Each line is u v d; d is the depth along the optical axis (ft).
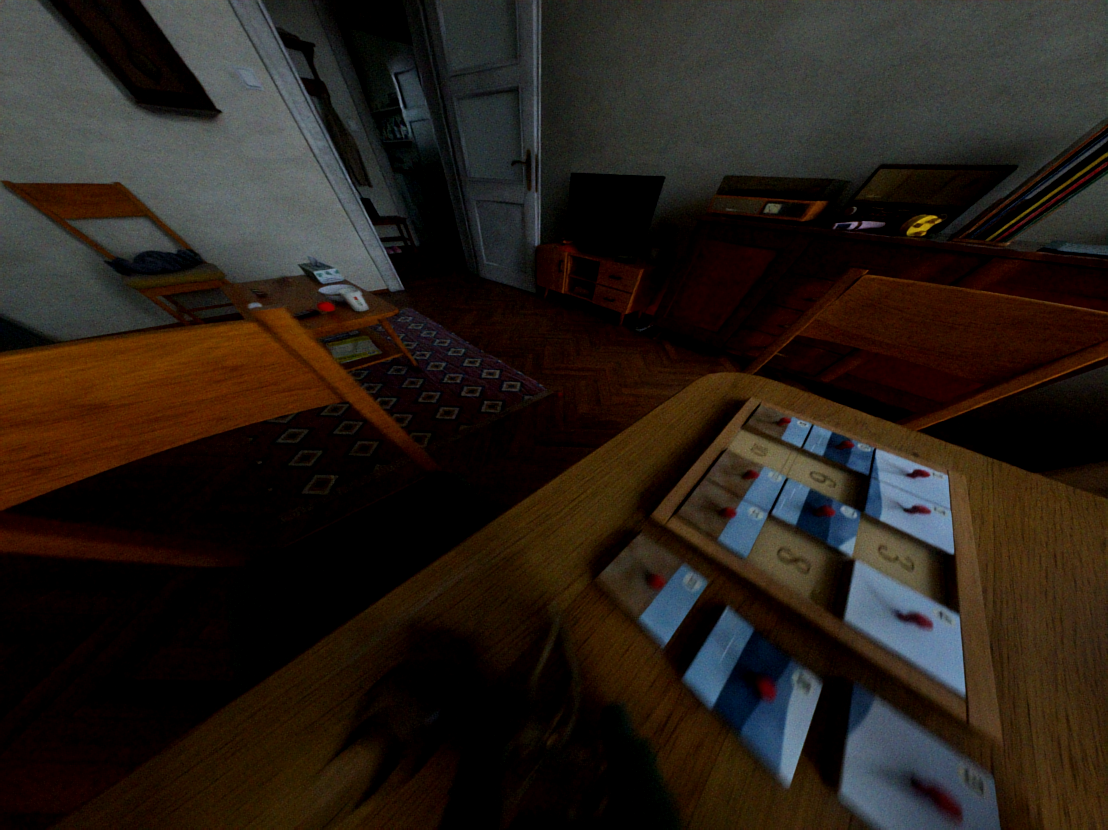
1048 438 3.974
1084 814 0.404
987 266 2.734
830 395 4.843
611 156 5.387
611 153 5.354
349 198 6.086
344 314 3.506
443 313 6.984
